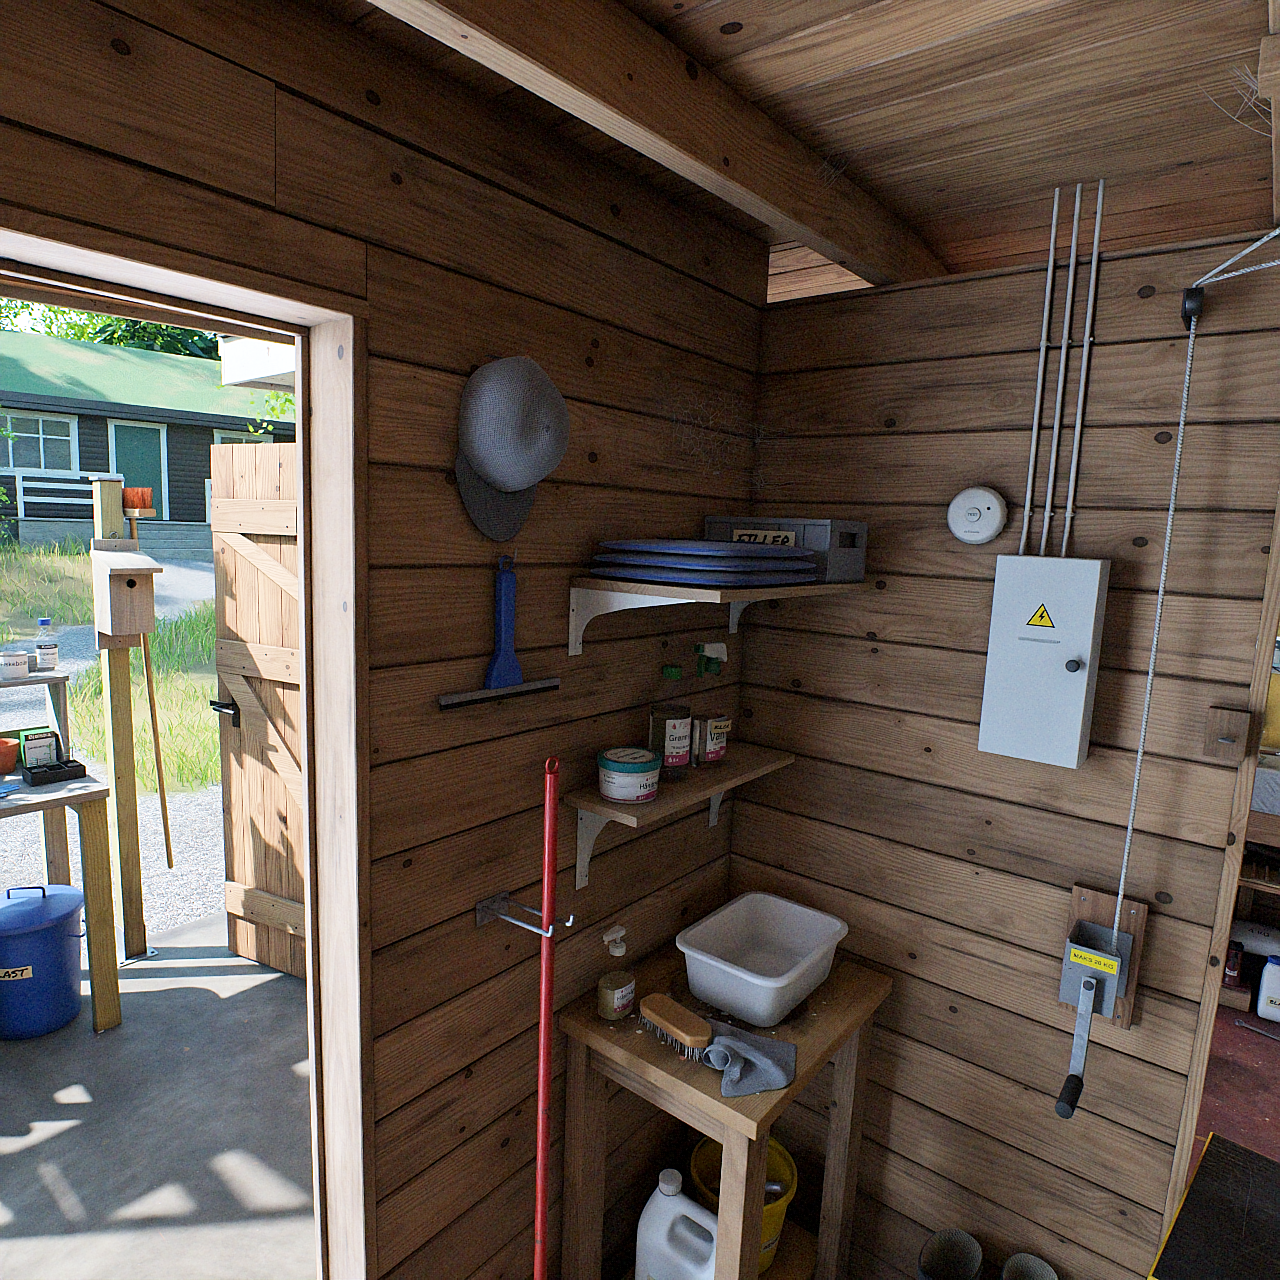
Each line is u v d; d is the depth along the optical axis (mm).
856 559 1586
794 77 1068
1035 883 1504
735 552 1236
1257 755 1269
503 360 1151
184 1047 2596
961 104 1126
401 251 1061
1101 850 1428
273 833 2983
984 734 1451
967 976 1599
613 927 1493
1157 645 1348
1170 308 1296
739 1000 1487
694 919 1847
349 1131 1189
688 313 1558
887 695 1657
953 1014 1623
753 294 1729
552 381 1298
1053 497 1430
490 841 1314
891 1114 1725
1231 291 1243
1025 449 1452
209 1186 2054
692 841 1799
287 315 1014
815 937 1698
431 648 1174
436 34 774
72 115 759
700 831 1821
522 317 1233
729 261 1645
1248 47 957
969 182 1396
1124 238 1575
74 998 2702
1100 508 1389
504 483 1178
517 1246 1488
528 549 1303
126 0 780
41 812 2835
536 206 1242
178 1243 1882
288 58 911
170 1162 2124
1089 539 1400
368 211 1013
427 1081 1267
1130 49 974
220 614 2974
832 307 1661
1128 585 1368
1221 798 1308
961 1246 1598
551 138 1234
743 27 958
